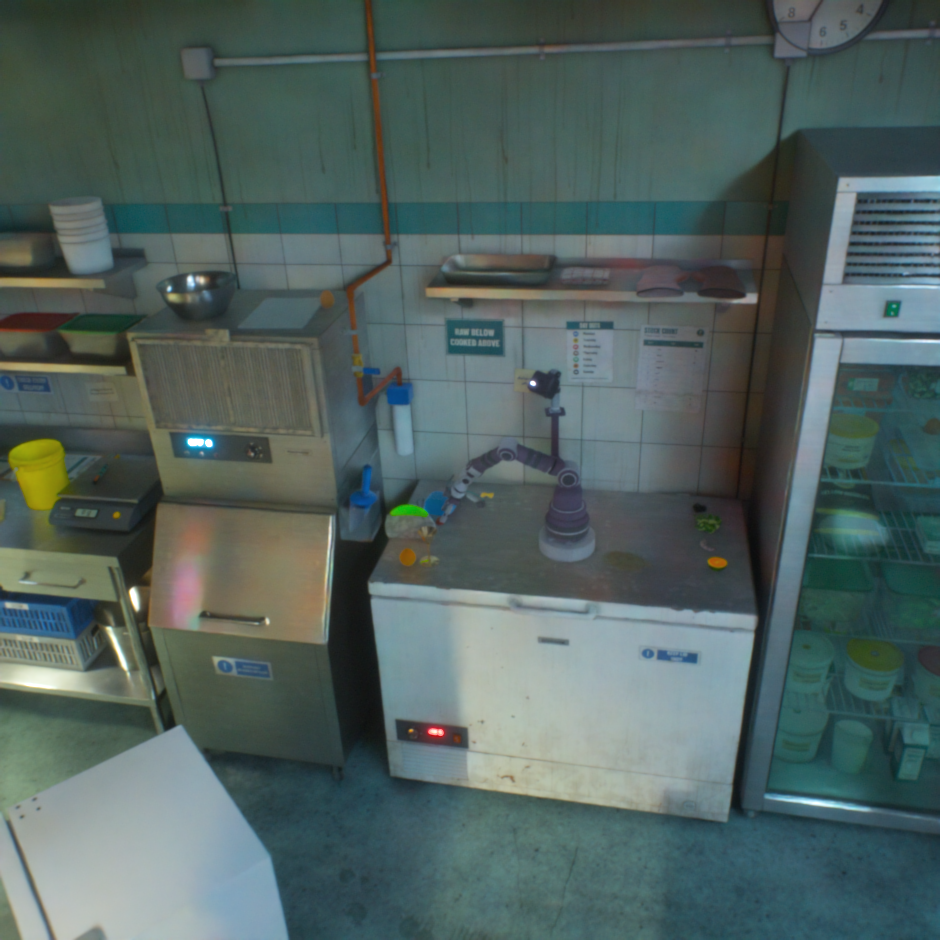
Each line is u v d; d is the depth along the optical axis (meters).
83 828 1.892
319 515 2.734
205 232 2.996
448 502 2.783
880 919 2.536
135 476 3.126
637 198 2.645
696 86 2.469
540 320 2.892
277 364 2.564
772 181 2.540
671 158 2.572
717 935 2.518
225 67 2.719
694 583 2.542
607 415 3.002
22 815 1.929
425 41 2.563
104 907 1.723
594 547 2.708
